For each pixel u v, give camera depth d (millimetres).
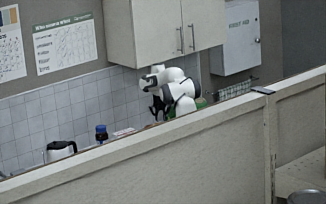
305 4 5126
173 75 3776
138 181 1647
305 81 1932
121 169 1608
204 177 1780
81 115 4388
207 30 4493
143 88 4088
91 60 4358
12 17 3955
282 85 1899
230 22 4815
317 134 2037
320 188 1792
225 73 4886
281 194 1912
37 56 4114
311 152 1992
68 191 1528
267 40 5306
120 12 4190
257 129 1867
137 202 1659
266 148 1891
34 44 4084
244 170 1869
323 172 1864
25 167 4210
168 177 1703
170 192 1718
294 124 1960
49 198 1501
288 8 5267
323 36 5076
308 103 1980
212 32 4524
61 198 1521
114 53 4354
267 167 1908
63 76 4257
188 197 1760
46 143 4270
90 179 1559
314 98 1993
